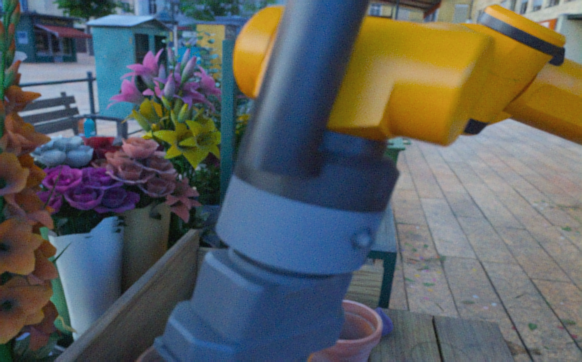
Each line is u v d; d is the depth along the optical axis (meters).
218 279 0.253
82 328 0.837
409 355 0.703
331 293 0.281
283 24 0.194
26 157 0.519
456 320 0.803
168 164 0.859
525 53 0.400
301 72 0.191
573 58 12.736
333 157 0.223
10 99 0.493
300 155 0.202
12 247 0.496
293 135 0.198
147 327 0.661
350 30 0.191
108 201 0.756
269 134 0.199
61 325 0.911
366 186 0.228
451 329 0.775
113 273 0.830
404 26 0.220
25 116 3.305
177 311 0.262
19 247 0.494
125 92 1.049
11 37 0.477
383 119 0.217
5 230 0.486
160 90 1.147
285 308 0.256
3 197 0.485
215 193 1.526
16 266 0.480
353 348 0.595
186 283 0.804
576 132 0.499
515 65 0.407
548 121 0.487
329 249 0.233
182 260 0.771
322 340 0.291
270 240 0.232
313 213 0.226
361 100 0.217
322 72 0.192
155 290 0.674
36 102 3.431
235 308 0.242
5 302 0.516
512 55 0.403
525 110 0.474
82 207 0.722
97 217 0.800
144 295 0.638
